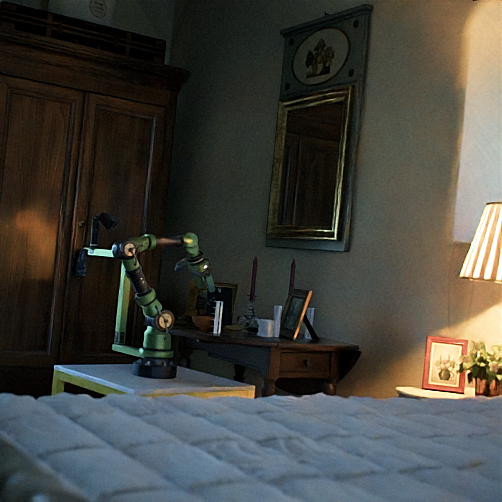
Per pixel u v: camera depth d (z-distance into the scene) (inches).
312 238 153.46
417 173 135.39
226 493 39.01
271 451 48.06
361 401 72.13
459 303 125.42
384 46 145.01
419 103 136.49
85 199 179.41
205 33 199.44
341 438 53.96
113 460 42.49
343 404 68.14
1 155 169.55
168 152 189.71
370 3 149.23
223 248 183.54
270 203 166.15
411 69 138.81
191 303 164.81
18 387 172.93
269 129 172.66
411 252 134.88
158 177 188.56
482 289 122.00
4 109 169.47
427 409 71.97
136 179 186.21
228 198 183.72
